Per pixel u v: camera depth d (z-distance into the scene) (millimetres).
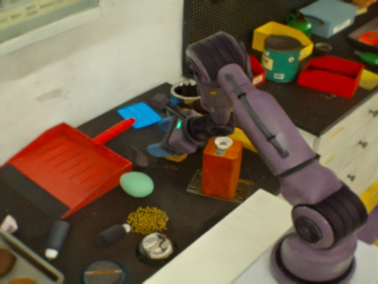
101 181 1243
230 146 1161
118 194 1217
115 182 1228
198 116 1108
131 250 1089
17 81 1204
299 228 736
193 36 1559
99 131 1399
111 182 1217
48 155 1311
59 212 1160
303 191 712
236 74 765
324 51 1749
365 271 829
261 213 1154
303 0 1928
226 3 1592
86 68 1350
